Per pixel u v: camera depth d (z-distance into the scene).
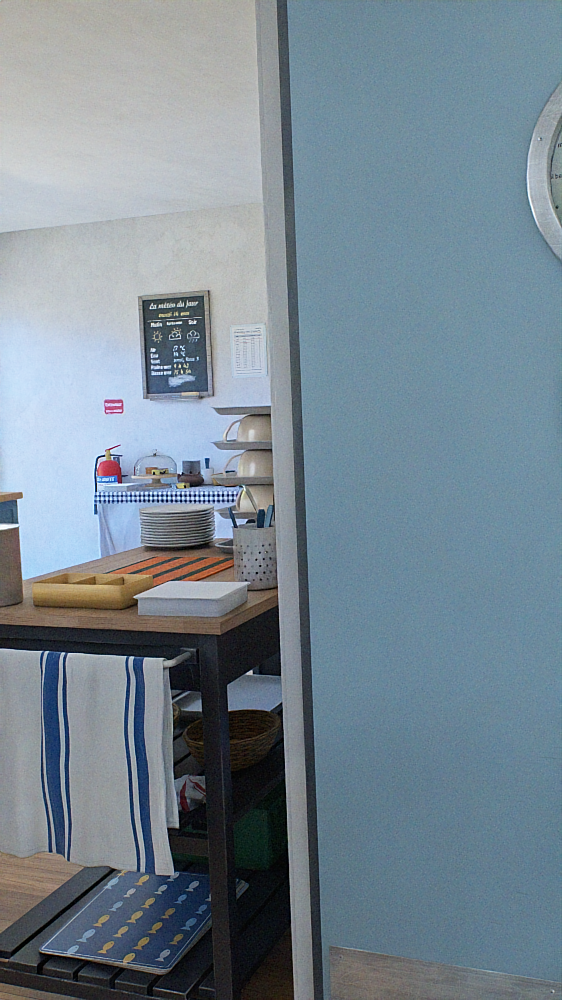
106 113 4.375
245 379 6.579
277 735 2.411
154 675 1.795
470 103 1.372
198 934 2.137
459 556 1.438
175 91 4.109
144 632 1.896
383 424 1.458
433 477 1.440
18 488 7.285
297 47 1.450
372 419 1.463
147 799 1.835
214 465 6.717
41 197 6.024
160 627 1.844
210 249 6.578
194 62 3.773
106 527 6.326
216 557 2.546
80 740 1.874
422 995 1.521
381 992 1.545
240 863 2.452
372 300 1.446
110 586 1.946
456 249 1.398
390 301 1.437
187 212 6.610
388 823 1.515
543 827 1.433
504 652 1.428
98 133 4.685
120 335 6.872
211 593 1.892
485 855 1.467
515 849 1.450
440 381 1.423
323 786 1.547
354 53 1.421
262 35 1.518
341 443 1.484
